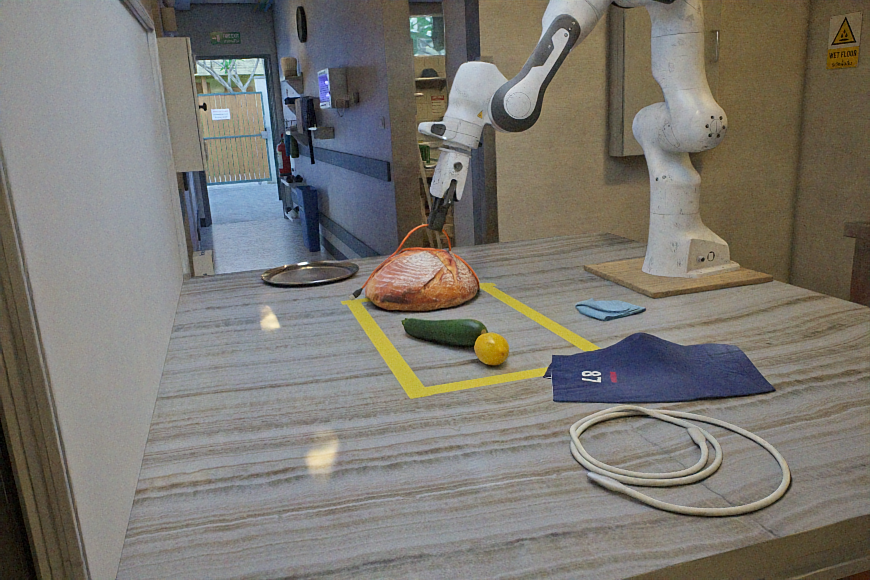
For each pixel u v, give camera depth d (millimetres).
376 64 4242
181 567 675
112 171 953
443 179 1482
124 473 770
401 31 4010
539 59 1393
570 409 975
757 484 763
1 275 429
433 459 856
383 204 4536
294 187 7893
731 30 3050
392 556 674
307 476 832
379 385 1098
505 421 949
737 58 3091
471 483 797
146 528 743
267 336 1376
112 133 997
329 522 736
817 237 3277
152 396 1056
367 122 4663
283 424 977
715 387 1009
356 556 677
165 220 1626
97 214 807
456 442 897
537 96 1394
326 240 7005
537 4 2746
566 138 2914
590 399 996
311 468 851
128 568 678
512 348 1232
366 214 5066
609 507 735
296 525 734
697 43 1492
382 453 878
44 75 639
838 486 751
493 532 703
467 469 828
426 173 5107
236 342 1350
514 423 941
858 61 2959
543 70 1394
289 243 7559
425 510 748
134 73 1375
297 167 8410
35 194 558
